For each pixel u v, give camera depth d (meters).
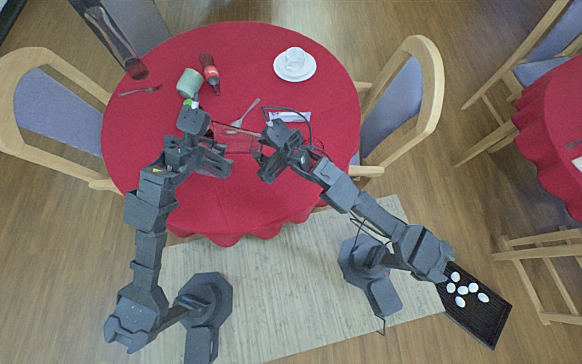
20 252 1.476
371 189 1.656
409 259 0.533
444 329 1.339
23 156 0.780
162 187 0.389
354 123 0.956
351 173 1.022
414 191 1.653
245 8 2.382
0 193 1.621
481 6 2.426
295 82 1.036
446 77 2.056
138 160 0.885
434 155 1.762
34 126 0.820
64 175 1.676
